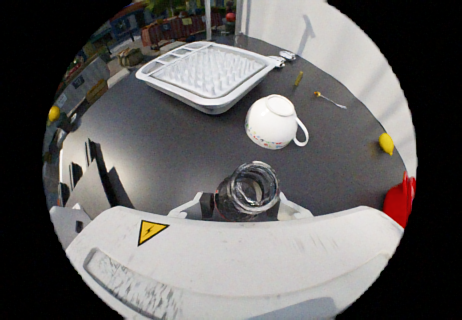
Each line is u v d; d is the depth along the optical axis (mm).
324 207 208
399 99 173
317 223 50
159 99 305
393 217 124
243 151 249
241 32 567
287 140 228
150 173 224
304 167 240
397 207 121
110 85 682
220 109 238
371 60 200
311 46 404
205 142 254
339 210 204
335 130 288
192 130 264
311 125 286
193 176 226
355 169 243
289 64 428
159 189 214
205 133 262
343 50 292
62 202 141
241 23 539
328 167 242
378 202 205
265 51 472
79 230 98
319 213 204
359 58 255
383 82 217
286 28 404
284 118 200
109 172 219
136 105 299
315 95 345
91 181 172
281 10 314
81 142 249
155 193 210
